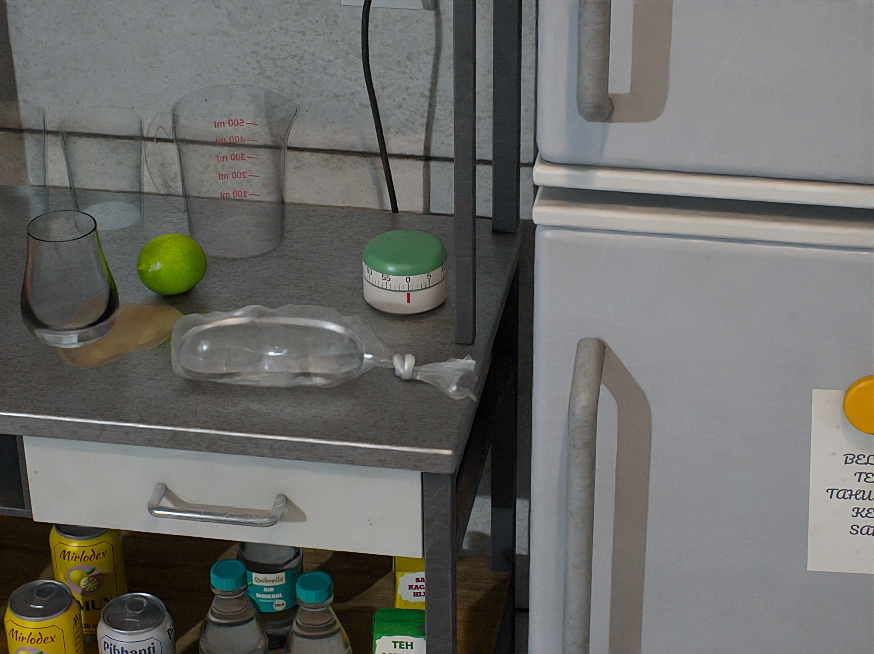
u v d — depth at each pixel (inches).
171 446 64.25
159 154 78.60
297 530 65.58
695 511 51.71
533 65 74.27
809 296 48.30
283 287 71.24
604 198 48.69
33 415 64.62
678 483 51.40
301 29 75.13
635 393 50.36
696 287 48.69
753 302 48.63
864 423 49.12
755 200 47.38
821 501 50.93
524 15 73.41
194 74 76.74
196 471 65.14
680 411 50.39
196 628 78.89
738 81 46.04
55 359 67.34
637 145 47.20
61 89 77.98
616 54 46.23
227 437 63.72
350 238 74.23
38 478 66.33
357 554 82.78
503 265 72.43
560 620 54.05
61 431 64.68
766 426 50.19
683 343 49.47
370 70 75.45
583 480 49.55
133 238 74.38
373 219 75.46
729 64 45.89
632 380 50.20
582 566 50.79
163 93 77.33
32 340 68.38
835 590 52.14
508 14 70.45
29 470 66.23
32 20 76.80
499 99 72.02
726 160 47.01
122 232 74.78
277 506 64.43
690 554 52.36
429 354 67.39
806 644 53.09
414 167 77.04
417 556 65.27
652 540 52.35
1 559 82.72
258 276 71.92
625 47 46.11
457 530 67.29
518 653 87.20
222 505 65.61
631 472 51.48
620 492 51.82
